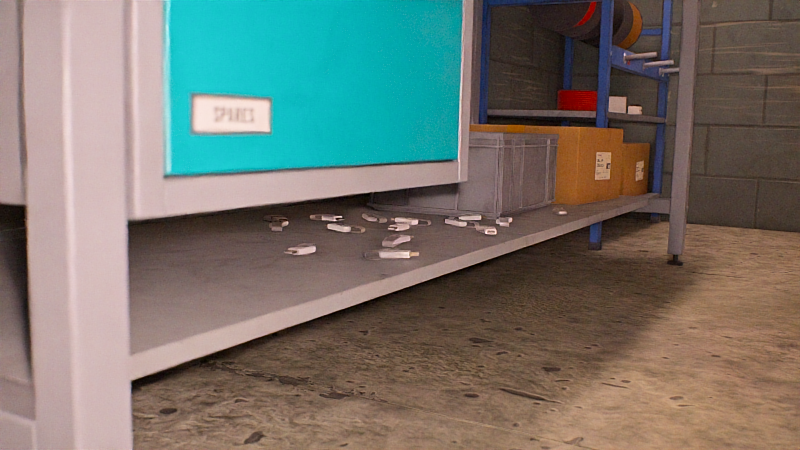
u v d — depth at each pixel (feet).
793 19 9.235
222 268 3.074
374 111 2.147
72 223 1.346
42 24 1.327
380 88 2.164
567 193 6.094
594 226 7.588
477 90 7.729
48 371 1.413
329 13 1.925
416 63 2.330
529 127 6.241
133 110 1.428
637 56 7.765
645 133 10.272
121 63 1.407
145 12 1.424
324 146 1.956
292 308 2.465
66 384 1.389
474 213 5.004
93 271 1.393
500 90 8.830
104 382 1.434
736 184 9.755
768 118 9.489
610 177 6.624
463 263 3.568
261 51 1.716
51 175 1.352
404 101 2.287
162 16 1.462
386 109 2.202
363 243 3.823
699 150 9.944
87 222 1.373
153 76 1.455
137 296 2.543
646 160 9.740
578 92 7.937
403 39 2.251
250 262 3.223
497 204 4.950
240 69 1.662
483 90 8.044
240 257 3.335
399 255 3.382
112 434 1.460
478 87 7.743
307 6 1.845
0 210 3.667
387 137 2.220
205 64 1.570
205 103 1.576
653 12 10.064
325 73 1.933
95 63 1.357
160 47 1.463
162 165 1.494
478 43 7.657
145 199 1.464
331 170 1.992
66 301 1.365
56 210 1.354
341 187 2.038
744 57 9.560
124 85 1.433
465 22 2.597
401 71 2.257
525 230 4.474
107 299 1.426
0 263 3.042
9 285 2.648
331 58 1.949
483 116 8.075
